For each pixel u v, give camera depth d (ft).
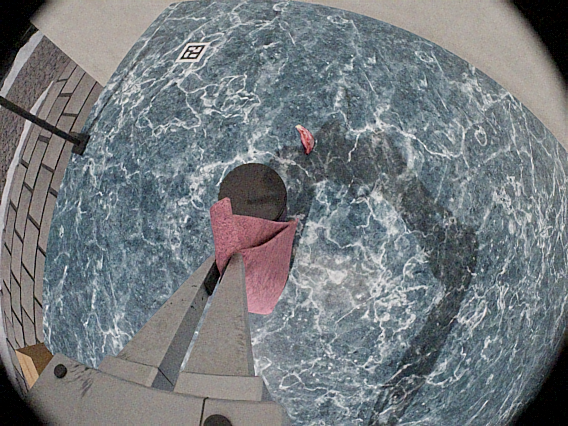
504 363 0.989
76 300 1.356
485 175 1.233
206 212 1.351
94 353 1.285
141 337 0.269
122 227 1.390
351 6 1.542
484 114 1.289
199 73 1.504
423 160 1.288
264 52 1.484
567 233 1.031
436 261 1.202
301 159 1.348
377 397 1.107
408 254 1.226
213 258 0.495
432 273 1.195
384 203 1.276
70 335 1.322
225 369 0.219
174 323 0.301
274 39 1.499
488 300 1.114
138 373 0.198
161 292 1.310
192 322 0.337
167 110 1.480
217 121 1.427
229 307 0.330
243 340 0.262
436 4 1.059
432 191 1.259
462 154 1.269
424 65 1.382
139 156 1.449
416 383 1.092
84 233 1.419
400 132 1.324
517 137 1.234
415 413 1.043
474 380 1.018
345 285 1.236
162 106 1.491
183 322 0.310
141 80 1.563
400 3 1.262
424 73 1.372
